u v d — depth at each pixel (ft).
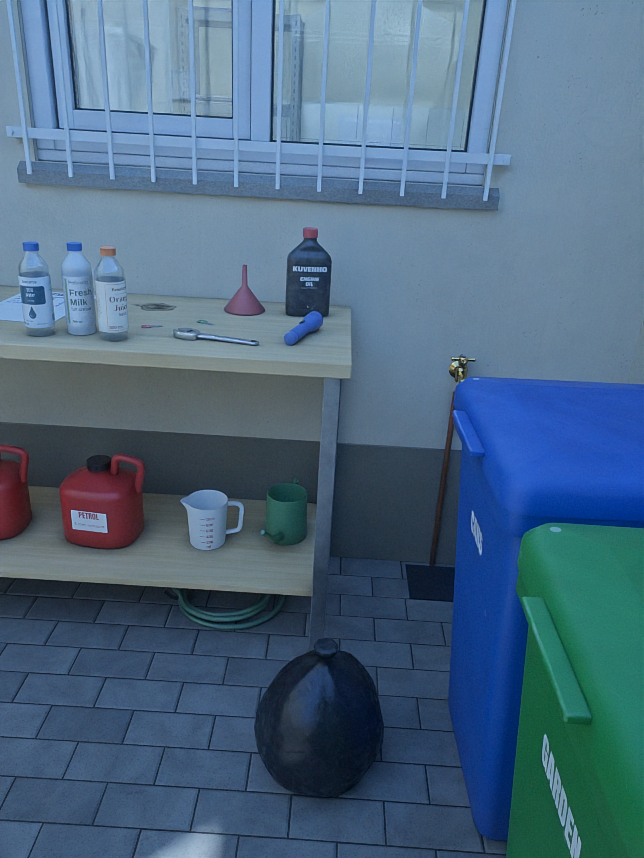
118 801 4.909
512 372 6.796
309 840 4.725
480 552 4.329
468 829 4.848
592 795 2.181
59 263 6.538
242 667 6.132
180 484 7.438
